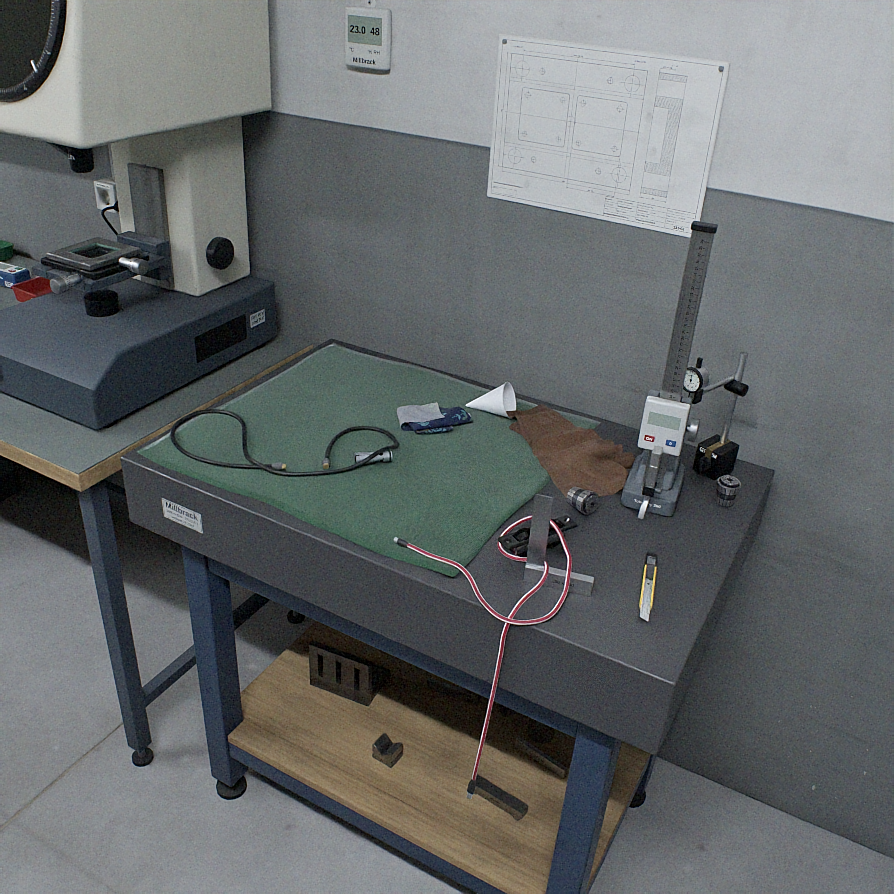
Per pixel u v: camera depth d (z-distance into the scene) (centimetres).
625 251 164.4
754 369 161.8
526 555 134.8
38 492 297.5
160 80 153.6
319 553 137.5
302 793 181.8
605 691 120.1
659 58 146.6
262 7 169.9
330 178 190.2
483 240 178.2
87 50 138.9
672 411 136.7
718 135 147.5
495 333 186.3
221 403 171.8
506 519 142.7
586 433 163.6
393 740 188.2
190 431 161.7
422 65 168.5
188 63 158.0
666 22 143.9
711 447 156.2
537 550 127.4
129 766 204.3
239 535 145.7
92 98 142.5
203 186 182.4
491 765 183.9
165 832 190.0
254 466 151.5
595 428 171.2
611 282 168.5
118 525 284.2
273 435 162.2
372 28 167.8
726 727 200.4
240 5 164.8
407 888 182.2
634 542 139.8
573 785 138.8
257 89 175.7
